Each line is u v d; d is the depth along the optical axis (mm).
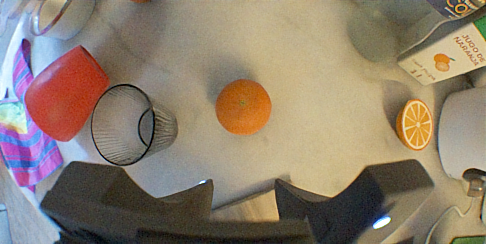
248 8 268
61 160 258
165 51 267
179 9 273
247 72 260
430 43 170
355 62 256
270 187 247
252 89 208
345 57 257
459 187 227
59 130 188
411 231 229
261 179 249
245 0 269
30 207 1171
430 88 247
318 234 62
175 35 269
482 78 203
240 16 267
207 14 270
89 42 277
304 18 264
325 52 258
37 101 159
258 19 266
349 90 253
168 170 254
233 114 204
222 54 263
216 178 251
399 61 244
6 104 241
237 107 205
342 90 253
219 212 233
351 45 258
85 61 195
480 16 77
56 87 173
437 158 237
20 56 250
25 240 1142
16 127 239
